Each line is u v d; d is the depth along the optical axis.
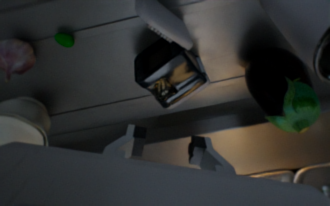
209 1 0.337
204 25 0.363
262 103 0.339
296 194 0.140
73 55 0.384
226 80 0.433
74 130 0.502
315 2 0.209
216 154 0.171
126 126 0.524
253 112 0.463
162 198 0.119
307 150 0.505
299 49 0.231
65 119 0.479
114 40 0.371
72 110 0.464
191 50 0.391
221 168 0.158
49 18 0.343
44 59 0.386
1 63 0.338
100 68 0.404
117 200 0.113
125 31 0.362
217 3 0.339
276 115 0.316
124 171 0.129
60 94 0.436
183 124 0.479
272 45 0.393
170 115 0.520
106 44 0.375
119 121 0.492
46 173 0.117
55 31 0.356
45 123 0.414
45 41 0.362
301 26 0.220
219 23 0.363
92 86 0.428
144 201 0.115
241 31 0.374
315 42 0.201
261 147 0.489
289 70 0.322
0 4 1.121
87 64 0.397
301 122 0.298
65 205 0.105
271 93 0.322
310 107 0.294
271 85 0.324
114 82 0.425
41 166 0.120
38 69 0.398
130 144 0.169
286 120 0.307
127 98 0.451
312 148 0.501
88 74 0.410
